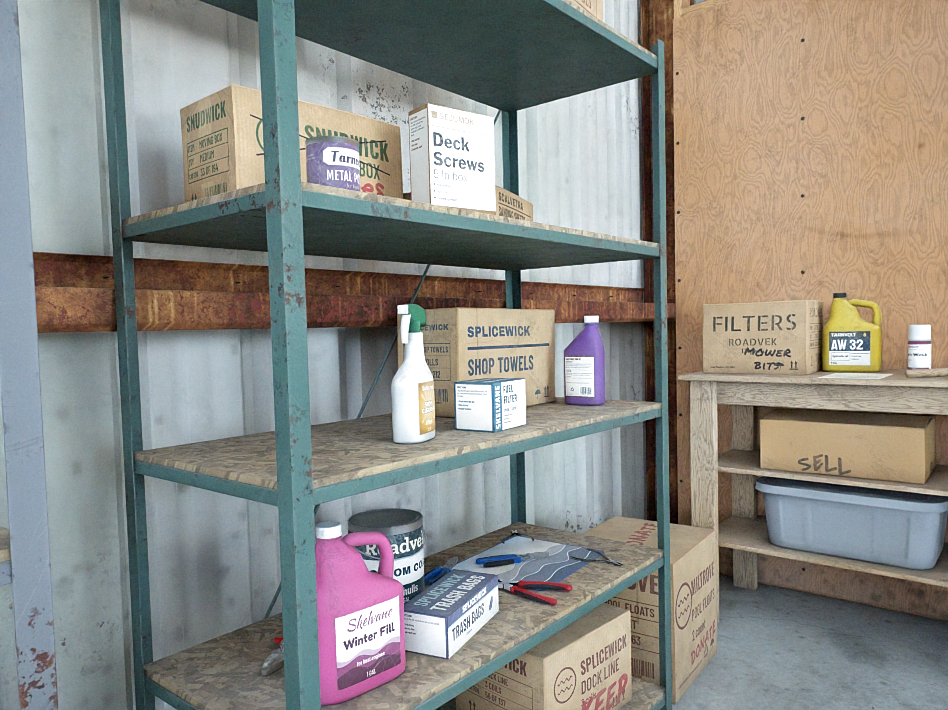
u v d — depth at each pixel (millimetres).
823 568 2826
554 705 1629
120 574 1510
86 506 1458
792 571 2903
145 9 1535
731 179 2971
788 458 2481
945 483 2251
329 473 1051
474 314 1684
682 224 3118
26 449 719
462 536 2374
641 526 2416
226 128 1225
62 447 1419
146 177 1540
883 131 2610
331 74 1962
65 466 1423
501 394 1437
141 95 1530
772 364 2507
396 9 1447
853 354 2504
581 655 1701
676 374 3175
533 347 1877
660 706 1883
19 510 715
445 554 1917
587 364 1841
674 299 3338
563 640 1696
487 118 1401
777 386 2447
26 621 721
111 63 1236
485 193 1402
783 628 2557
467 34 1579
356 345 2015
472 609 1400
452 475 2336
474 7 1447
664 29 3297
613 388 3198
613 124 3138
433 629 1316
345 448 1273
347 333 2013
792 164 2816
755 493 2919
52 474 1405
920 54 2525
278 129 943
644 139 3324
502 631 1422
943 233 2511
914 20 2531
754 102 2895
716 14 2974
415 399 1295
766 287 2905
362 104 2009
